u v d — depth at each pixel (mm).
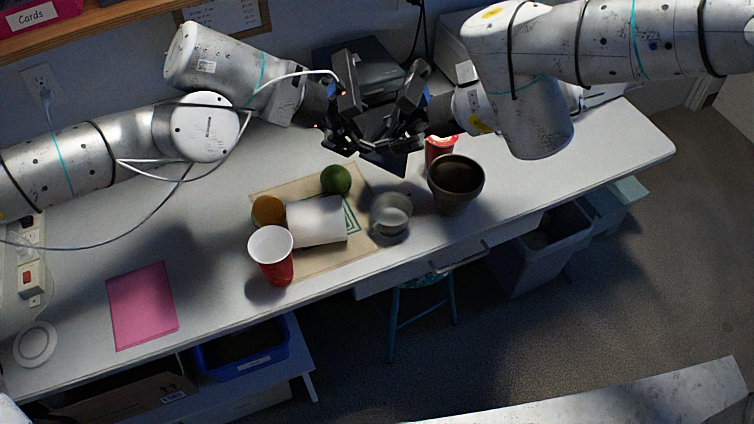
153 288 900
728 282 1715
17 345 805
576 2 532
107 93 1052
